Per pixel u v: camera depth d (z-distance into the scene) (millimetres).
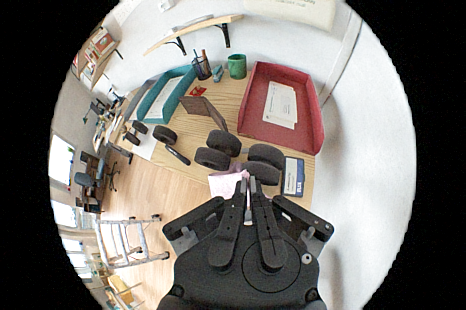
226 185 179
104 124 701
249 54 356
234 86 391
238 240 55
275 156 204
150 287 682
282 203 78
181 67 435
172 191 1068
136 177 1207
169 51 357
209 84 419
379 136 81
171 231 58
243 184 115
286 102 329
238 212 69
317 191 420
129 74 460
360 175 163
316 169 474
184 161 308
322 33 115
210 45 339
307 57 255
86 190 738
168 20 168
